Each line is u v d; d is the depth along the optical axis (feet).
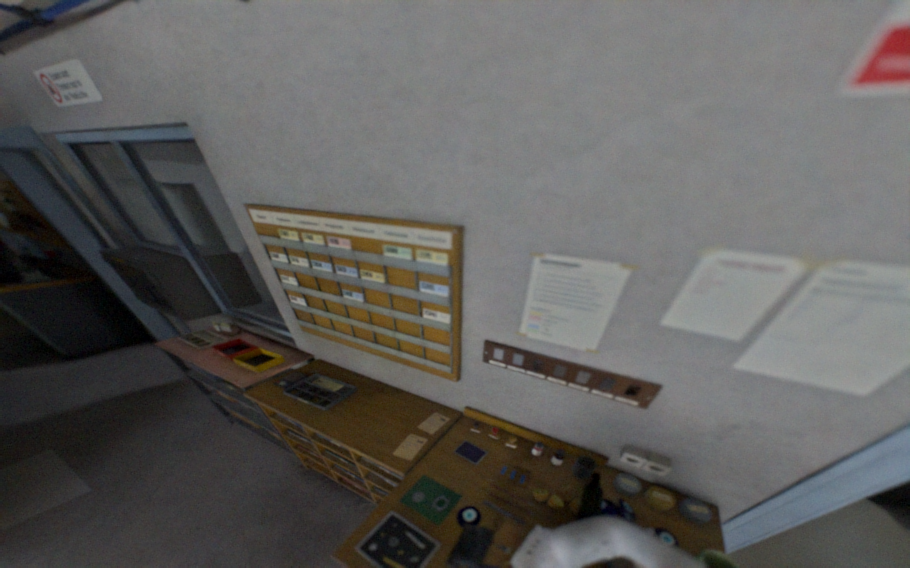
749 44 1.227
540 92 1.620
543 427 3.397
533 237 2.120
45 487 5.152
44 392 7.337
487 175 2.005
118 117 3.462
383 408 3.937
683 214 1.661
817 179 1.365
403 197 2.400
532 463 3.252
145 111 3.183
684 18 1.261
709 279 1.790
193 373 5.472
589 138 1.644
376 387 4.342
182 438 6.270
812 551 4.844
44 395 7.240
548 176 1.846
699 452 2.614
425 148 2.083
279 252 3.489
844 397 1.850
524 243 2.177
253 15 2.061
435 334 3.115
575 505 2.720
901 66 1.104
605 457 3.179
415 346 3.404
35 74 3.682
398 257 2.680
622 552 1.825
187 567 4.205
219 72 2.467
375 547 2.395
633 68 1.413
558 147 1.733
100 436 6.206
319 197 2.808
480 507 2.766
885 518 5.440
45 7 2.916
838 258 1.490
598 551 1.802
